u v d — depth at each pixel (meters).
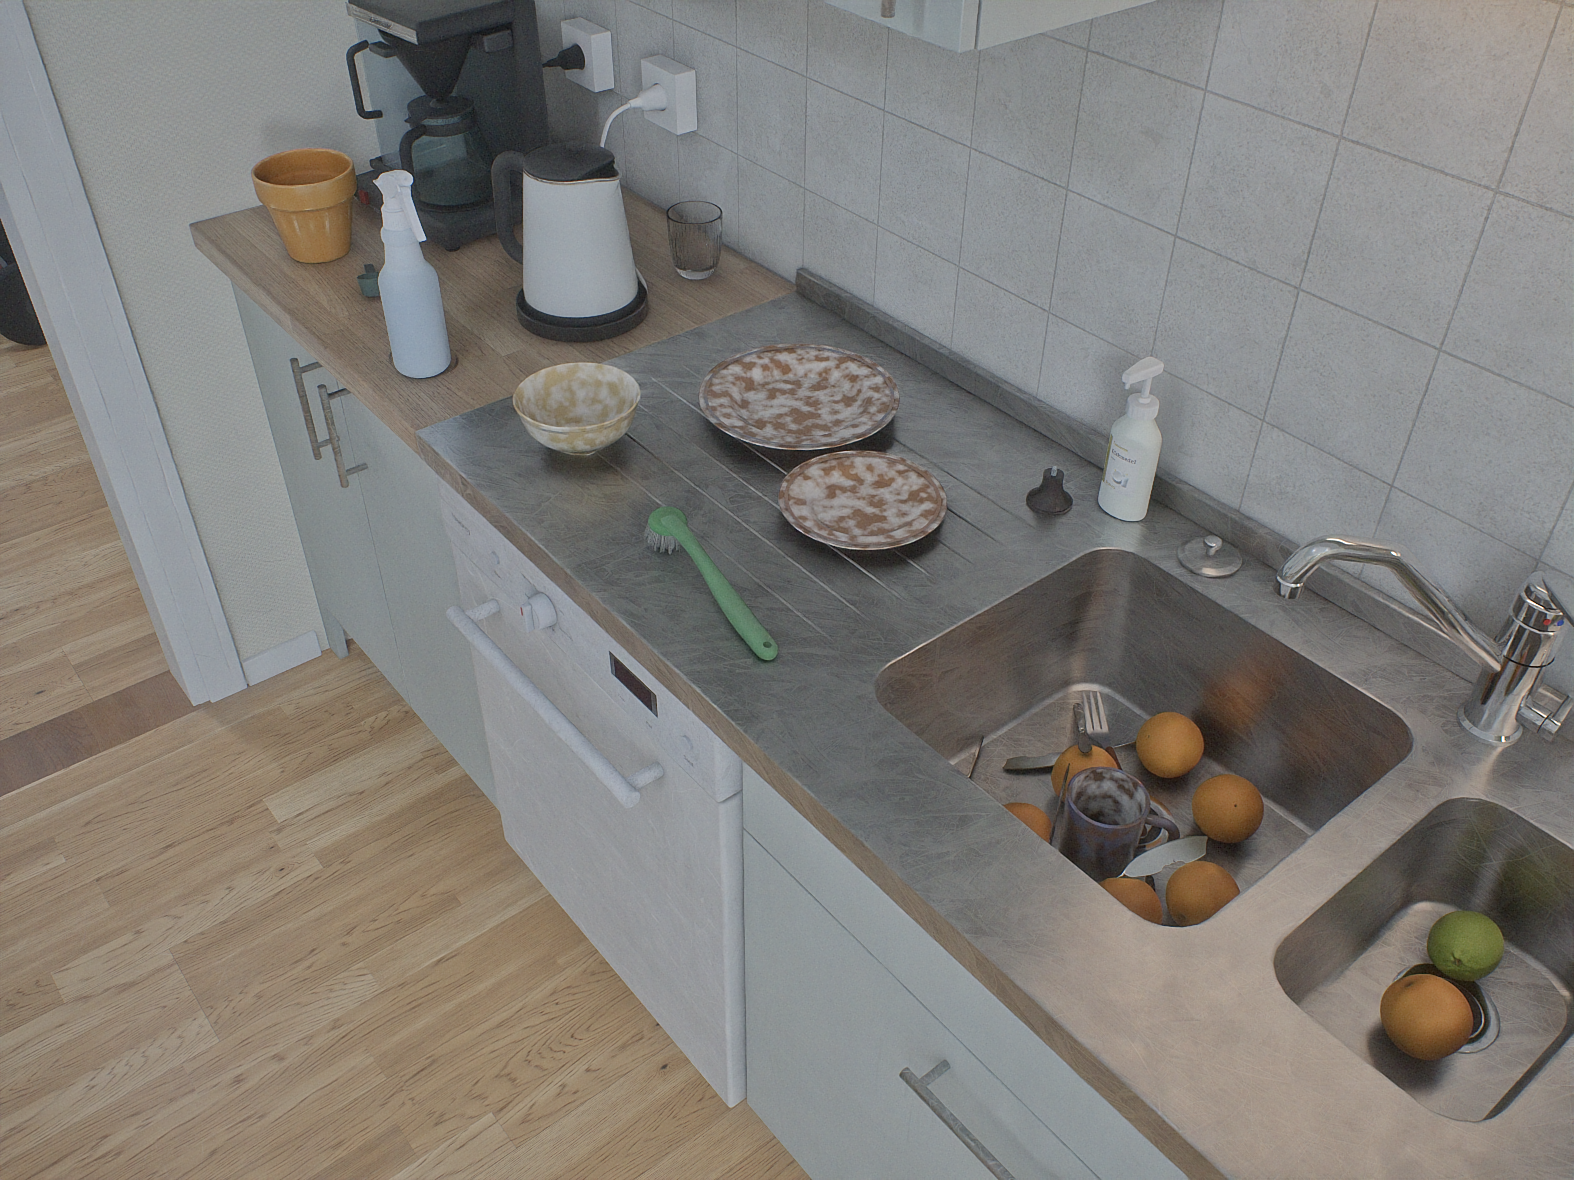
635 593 1.429
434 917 2.203
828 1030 1.493
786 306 1.922
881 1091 1.446
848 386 1.740
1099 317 1.544
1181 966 1.080
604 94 2.174
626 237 1.818
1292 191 1.292
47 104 1.889
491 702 1.913
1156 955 1.087
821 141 1.802
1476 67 1.117
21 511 3.037
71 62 1.898
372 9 1.889
